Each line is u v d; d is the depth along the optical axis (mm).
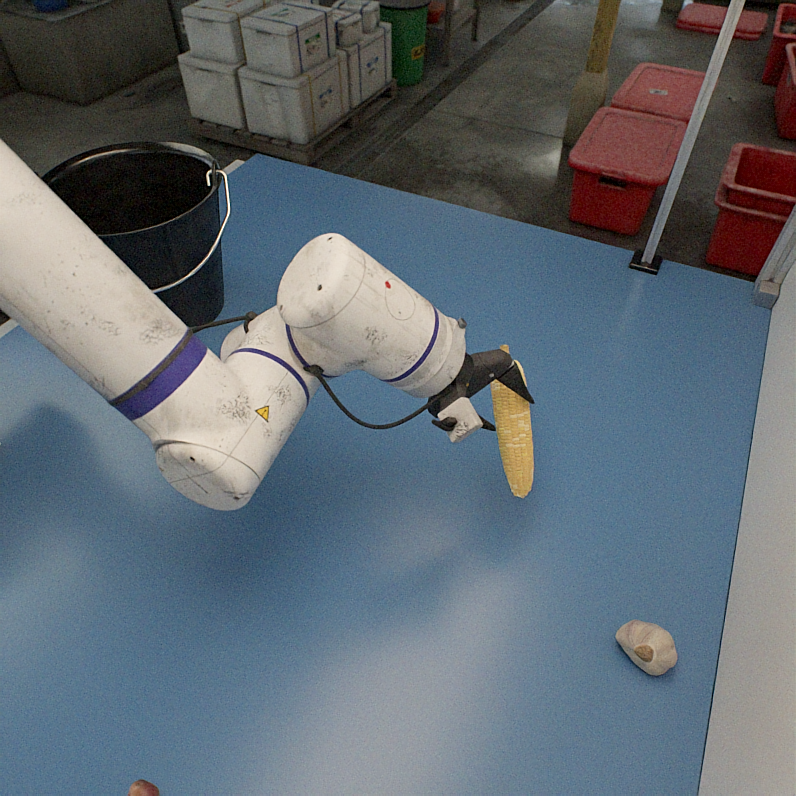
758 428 999
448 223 1444
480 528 901
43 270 484
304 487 948
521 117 3856
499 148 3577
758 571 750
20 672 763
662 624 806
